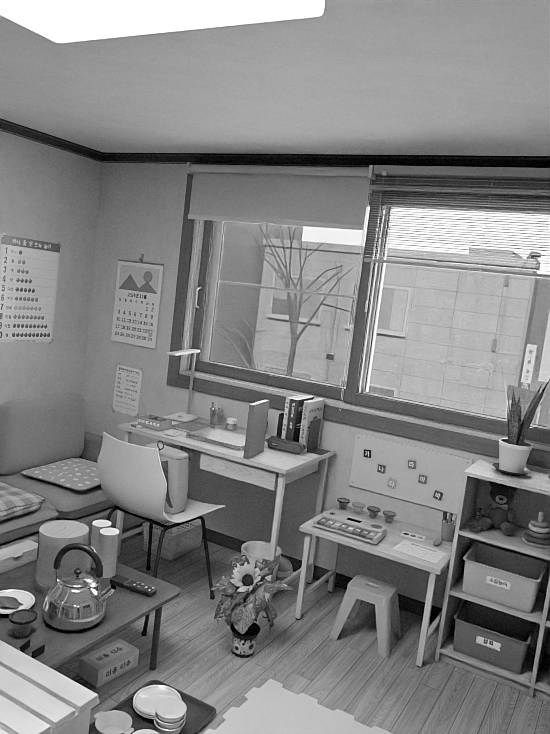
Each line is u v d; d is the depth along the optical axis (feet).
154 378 13.188
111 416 13.798
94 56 7.285
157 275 12.979
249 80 7.479
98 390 13.946
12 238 11.998
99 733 6.947
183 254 12.628
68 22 5.797
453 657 9.275
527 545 8.897
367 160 10.710
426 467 10.500
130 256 13.351
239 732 7.364
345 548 11.303
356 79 7.004
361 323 11.031
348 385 11.197
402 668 9.105
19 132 11.716
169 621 9.605
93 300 13.900
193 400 12.740
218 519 12.577
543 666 9.225
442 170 9.948
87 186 13.366
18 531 9.810
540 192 9.406
